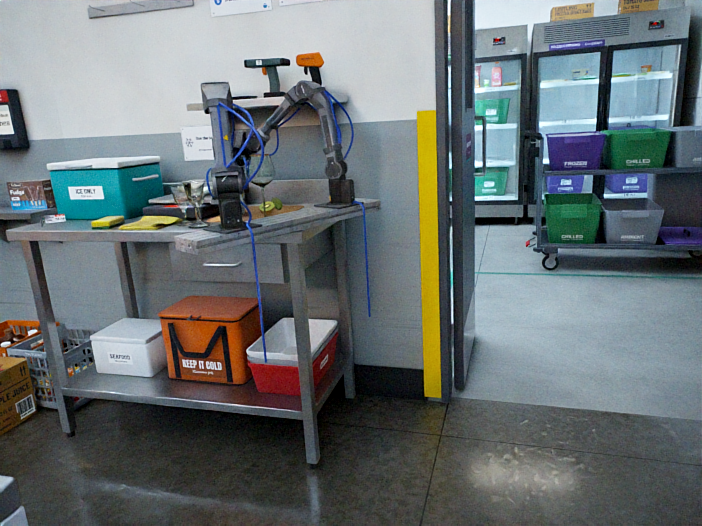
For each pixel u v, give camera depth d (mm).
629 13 5085
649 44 5069
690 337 2901
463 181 2271
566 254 4641
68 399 2271
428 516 1725
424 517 1721
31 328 2904
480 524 1680
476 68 5684
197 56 2296
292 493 1867
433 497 1807
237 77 2271
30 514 1853
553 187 5766
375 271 2325
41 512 1859
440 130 2088
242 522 1748
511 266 4385
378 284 2336
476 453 2024
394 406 2381
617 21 5124
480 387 2501
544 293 3707
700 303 3368
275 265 1785
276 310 2514
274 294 2494
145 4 2294
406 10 2019
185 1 2242
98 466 2089
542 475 1885
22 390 2445
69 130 2572
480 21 6172
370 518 1731
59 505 1887
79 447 2223
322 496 1843
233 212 1557
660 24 5016
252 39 2210
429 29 2013
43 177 2686
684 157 3737
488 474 1905
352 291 2380
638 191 5563
